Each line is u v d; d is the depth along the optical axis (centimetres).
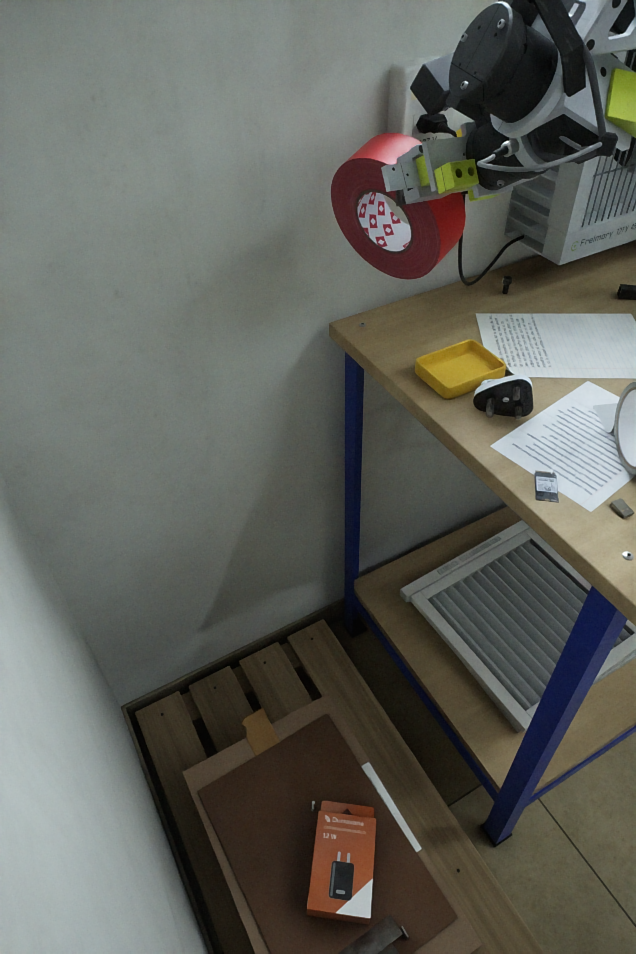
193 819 107.1
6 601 47.8
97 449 84.5
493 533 138.4
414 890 88.6
